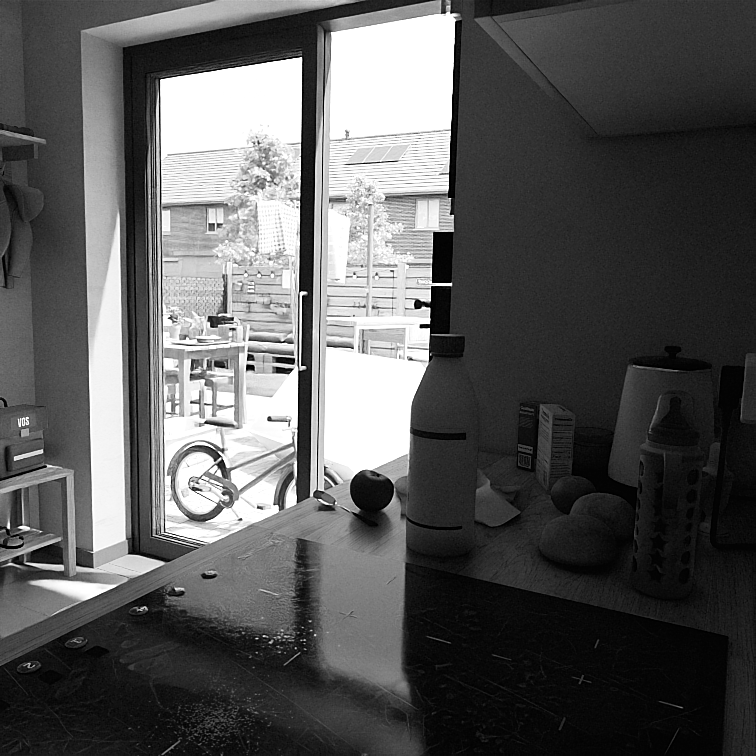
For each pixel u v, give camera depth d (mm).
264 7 2451
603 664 587
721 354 1165
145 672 557
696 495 718
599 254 1242
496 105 1303
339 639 617
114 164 2922
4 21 2812
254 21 2583
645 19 693
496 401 1360
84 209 2813
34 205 2832
